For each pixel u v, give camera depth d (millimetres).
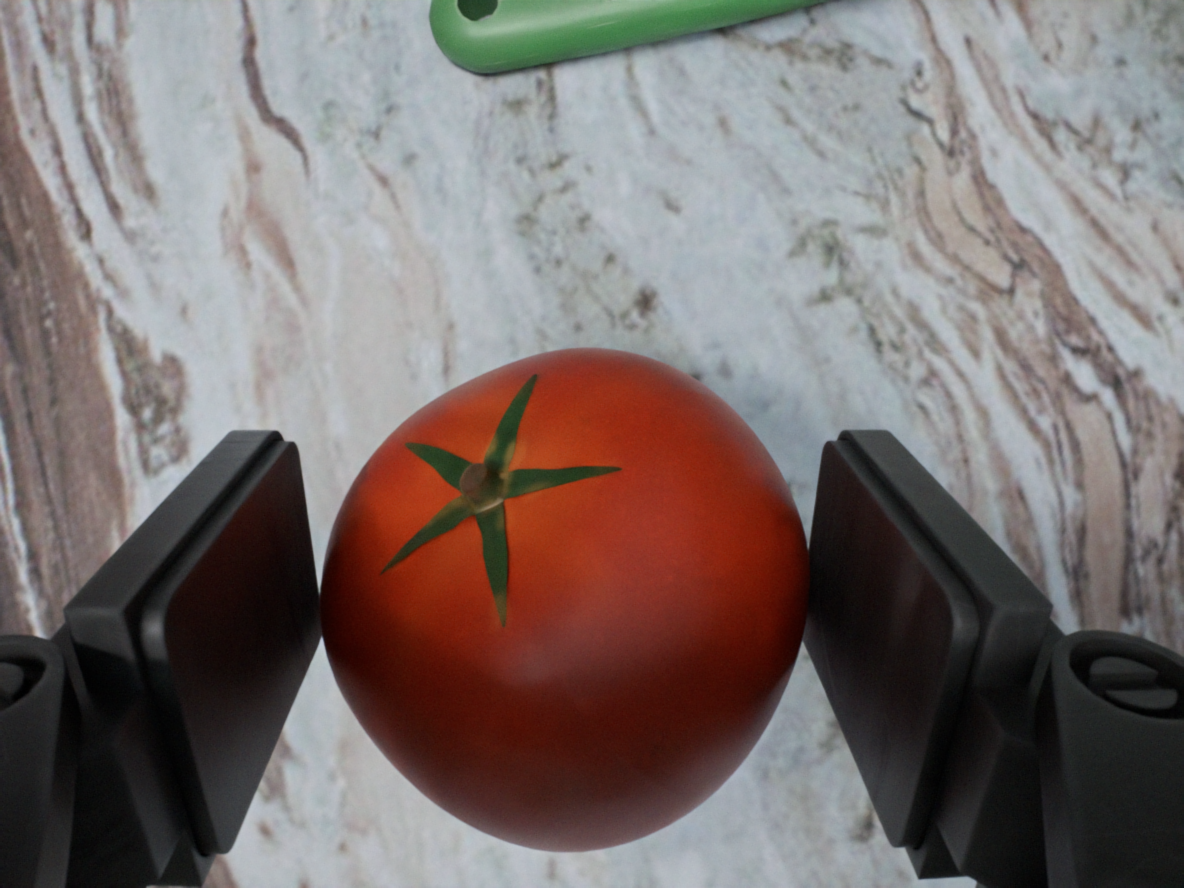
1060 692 58
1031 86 181
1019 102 181
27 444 174
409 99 180
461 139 179
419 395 175
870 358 177
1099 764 51
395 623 90
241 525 82
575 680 80
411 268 177
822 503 101
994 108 181
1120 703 58
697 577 84
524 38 168
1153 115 181
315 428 175
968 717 68
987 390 176
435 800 92
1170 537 175
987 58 182
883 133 180
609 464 89
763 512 92
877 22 182
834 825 170
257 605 86
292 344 176
